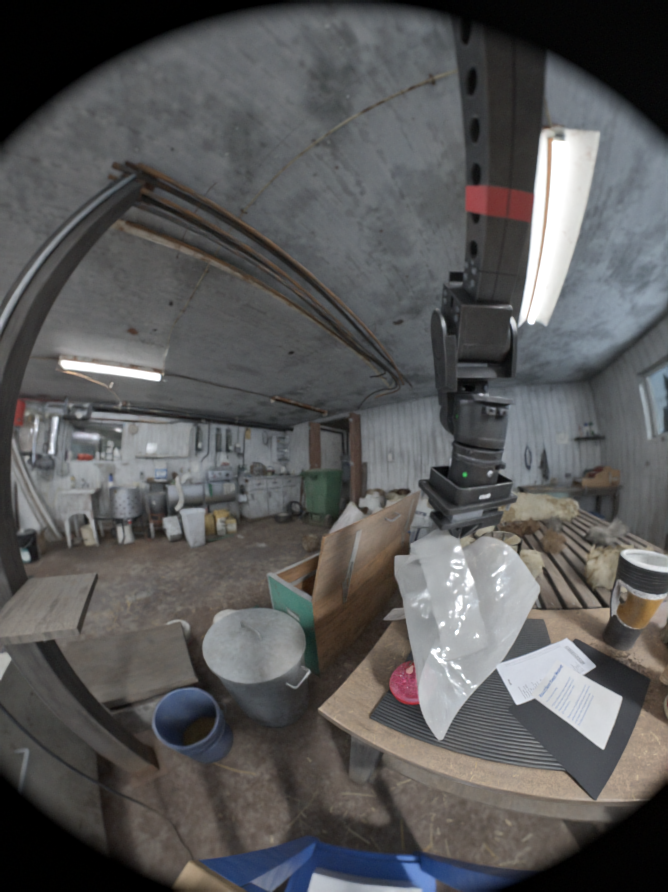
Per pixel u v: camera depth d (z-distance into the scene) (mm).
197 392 2249
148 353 1140
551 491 1382
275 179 237
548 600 212
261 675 331
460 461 170
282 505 4205
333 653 707
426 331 1286
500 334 108
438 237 483
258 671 342
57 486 1087
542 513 657
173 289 646
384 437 3341
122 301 530
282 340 1437
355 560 816
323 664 642
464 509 155
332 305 982
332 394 2834
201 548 2142
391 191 299
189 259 501
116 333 741
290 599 720
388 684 161
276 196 314
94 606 531
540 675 79
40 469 774
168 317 848
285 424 4768
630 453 641
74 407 1250
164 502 2343
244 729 267
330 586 692
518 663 119
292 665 392
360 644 872
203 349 1350
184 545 2127
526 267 448
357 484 3509
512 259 56
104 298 427
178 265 507
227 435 3754
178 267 519
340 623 768
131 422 2213
